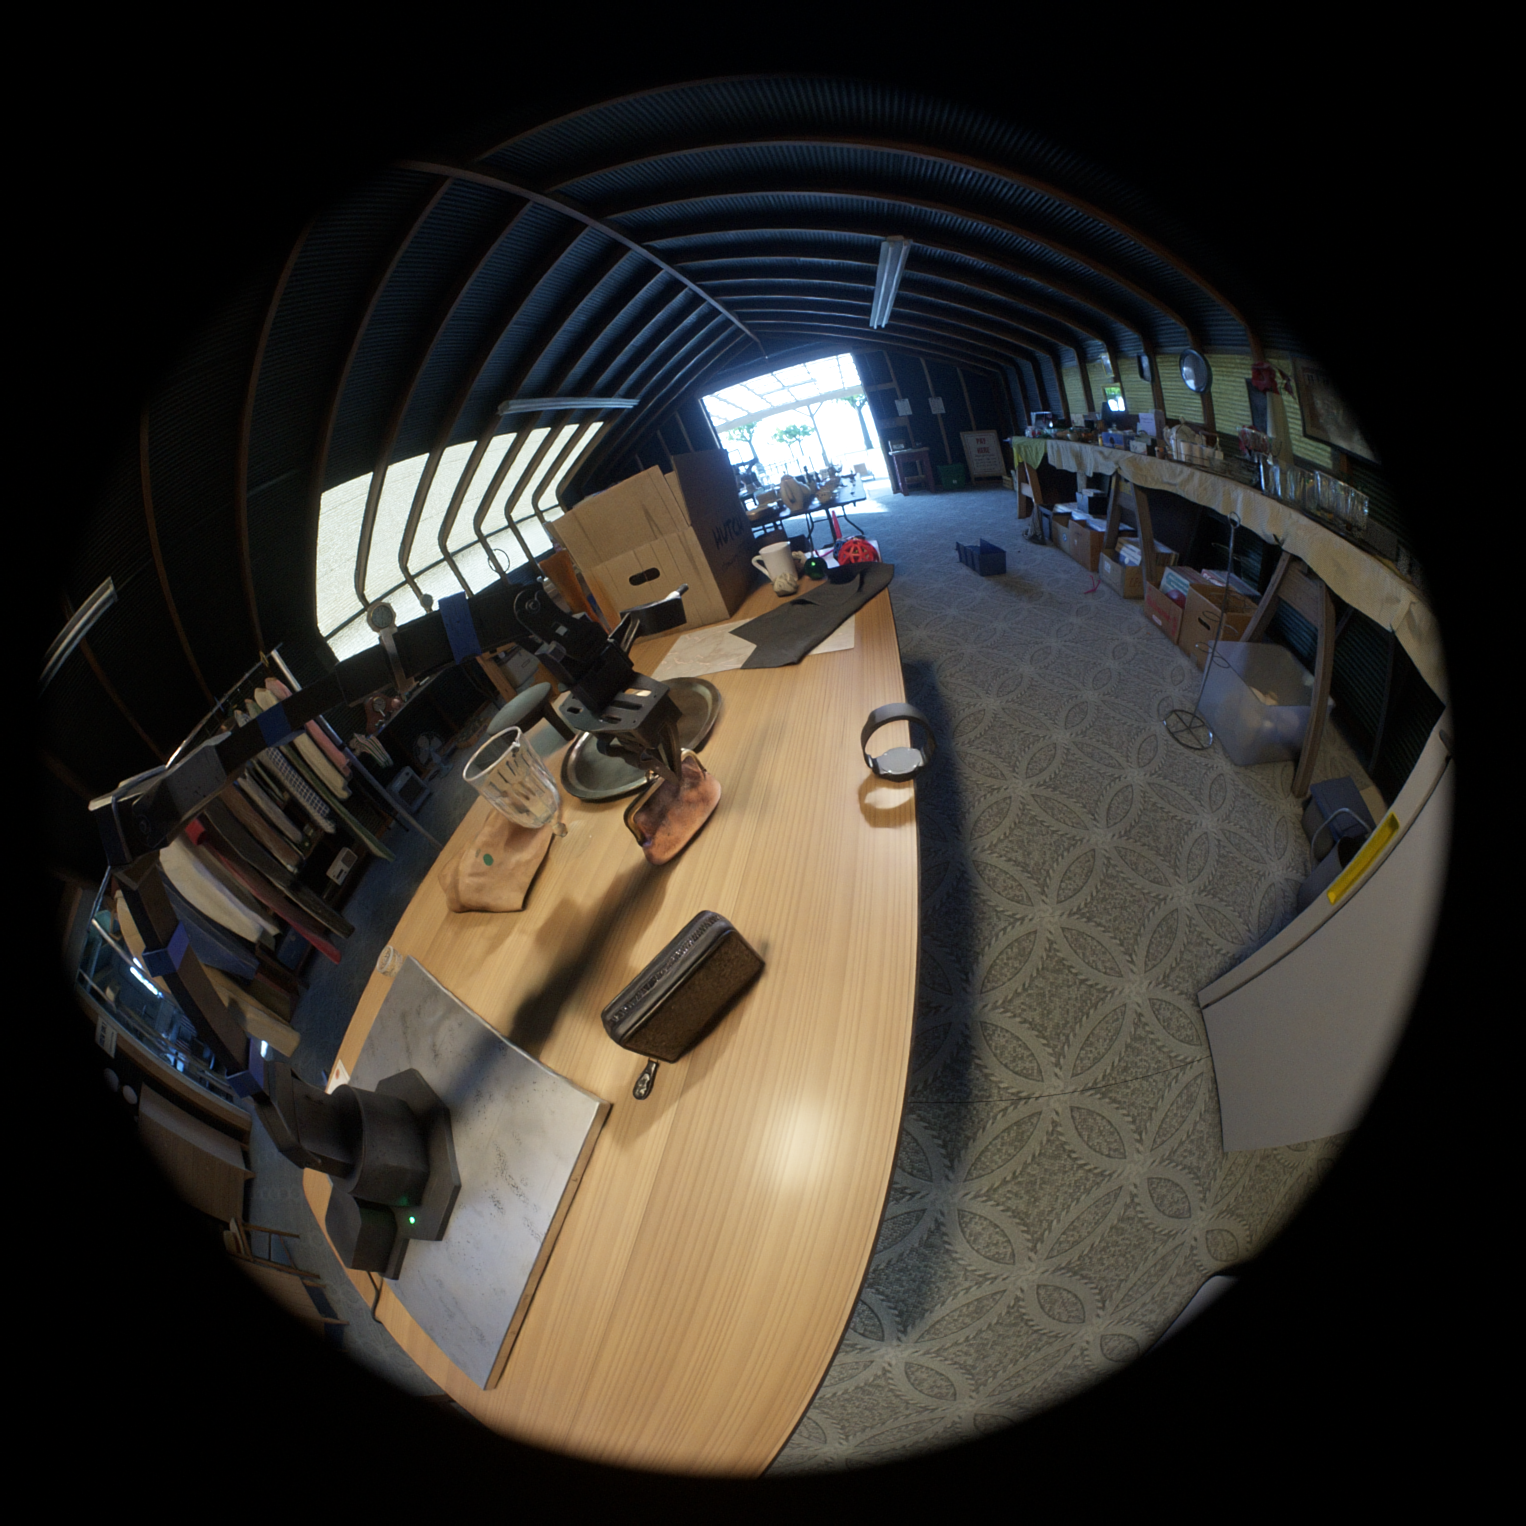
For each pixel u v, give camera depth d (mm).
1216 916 532
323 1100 148
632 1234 150
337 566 1997
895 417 4537
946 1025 744
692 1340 72
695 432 5399
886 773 379
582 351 2143
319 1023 1291
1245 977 299
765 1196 163
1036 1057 595
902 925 278
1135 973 594
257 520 850
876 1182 152
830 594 758
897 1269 343
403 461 1800
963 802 1165
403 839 2491
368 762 2754
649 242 1048
